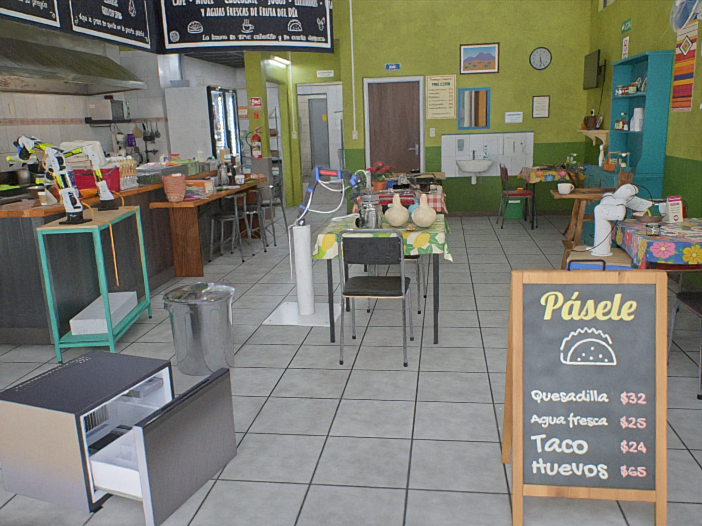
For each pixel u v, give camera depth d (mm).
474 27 8582
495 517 2283
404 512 2332
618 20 7039
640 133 5638
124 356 2869
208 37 6999
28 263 4184
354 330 4181
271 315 4757
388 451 2765
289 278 5926
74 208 3848
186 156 9694
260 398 3349
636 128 5885
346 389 3422
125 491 2376
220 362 3707
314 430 2979
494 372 3575
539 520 2257
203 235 6864
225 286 3772
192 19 6961
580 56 8478
